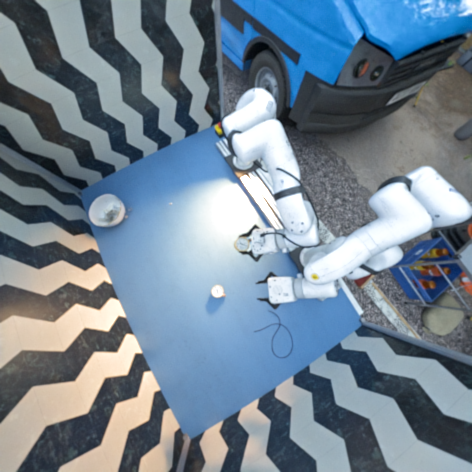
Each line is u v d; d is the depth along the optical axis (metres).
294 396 0.657
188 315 0.841
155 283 0.876
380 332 0.712
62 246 0.679
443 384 0.405
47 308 0.494
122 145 0.902
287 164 0.424
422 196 0.368
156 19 0.529
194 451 0.634
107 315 0.722
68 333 0.515
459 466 0.272
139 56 0.600
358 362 0.637
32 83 0.505
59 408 0.383
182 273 0.890
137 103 0.752
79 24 0.451
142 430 0.551
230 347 0.807
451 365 0.432
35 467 0.291
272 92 1.657
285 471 0.423
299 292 0.549
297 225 0.448
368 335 0.739
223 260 0.907
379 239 0.379
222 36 1.707
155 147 1.037
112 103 0.696
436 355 0.482
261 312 0.847
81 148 0.789
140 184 1.010
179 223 0.953
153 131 0.930
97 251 0.895
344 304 0.856
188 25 0.586
